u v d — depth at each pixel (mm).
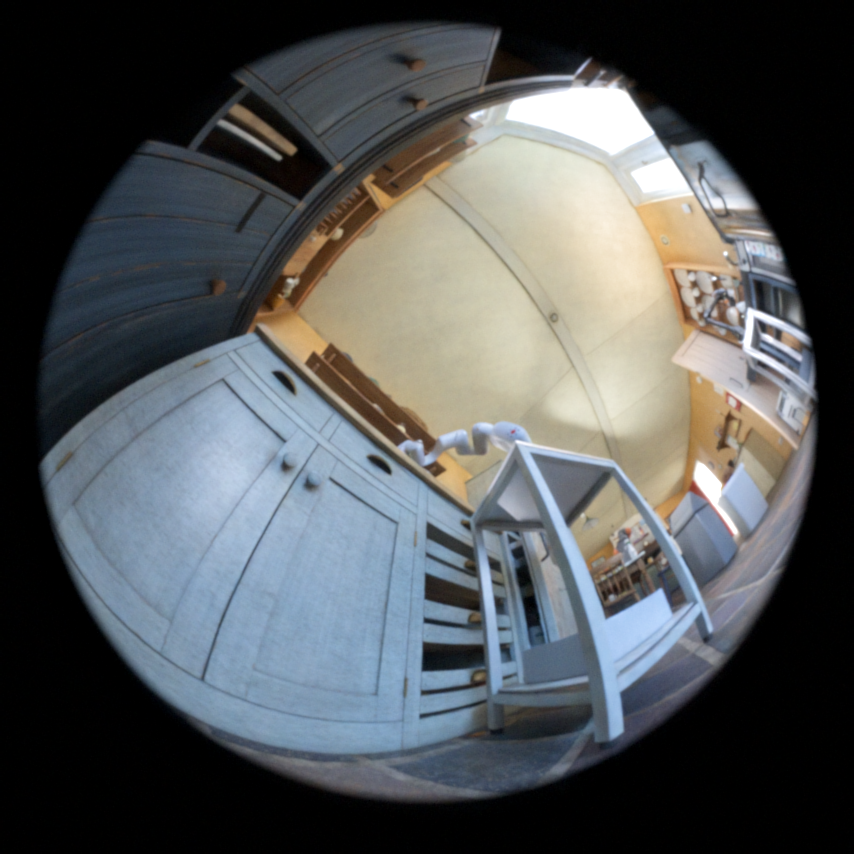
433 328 2066
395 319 2004
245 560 233
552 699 106
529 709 202
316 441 546
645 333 1868
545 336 2172
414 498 709
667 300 1523
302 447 494
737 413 952
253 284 466
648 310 1699
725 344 827
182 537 167
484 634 388
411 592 436
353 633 274
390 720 129
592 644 137
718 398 1334
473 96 170
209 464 281
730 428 1158
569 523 742
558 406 2494
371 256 1757
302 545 344
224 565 198
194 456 260
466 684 277
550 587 713
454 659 559
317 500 436
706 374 1036
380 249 1739
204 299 325
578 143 758
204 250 222
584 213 1348
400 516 604
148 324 189
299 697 102
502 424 991
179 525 174
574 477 654
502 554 883
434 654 598
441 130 652
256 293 502
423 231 1704
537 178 1256
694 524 745
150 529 122
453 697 229
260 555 261
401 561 489
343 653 227
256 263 409
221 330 482
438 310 2007
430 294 1945
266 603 208
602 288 1768
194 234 167
